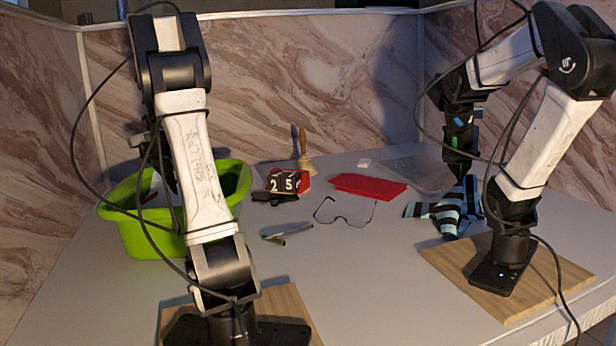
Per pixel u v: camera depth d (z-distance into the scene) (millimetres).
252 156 1317
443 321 483
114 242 782
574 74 361
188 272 407
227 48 1185
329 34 1275
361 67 1347
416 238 722
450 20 1201
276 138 1325
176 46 490
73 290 598
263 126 1298
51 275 646
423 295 545
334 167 1234
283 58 1251
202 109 440
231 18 1156
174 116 425
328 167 1239
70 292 591
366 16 1296
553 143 434
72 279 633
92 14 2996
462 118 649
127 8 2953
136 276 644
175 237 652
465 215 785
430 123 1429
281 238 765
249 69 1227
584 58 343
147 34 434
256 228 819
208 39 1158
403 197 936
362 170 1181
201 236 411
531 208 542
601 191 757
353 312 522
